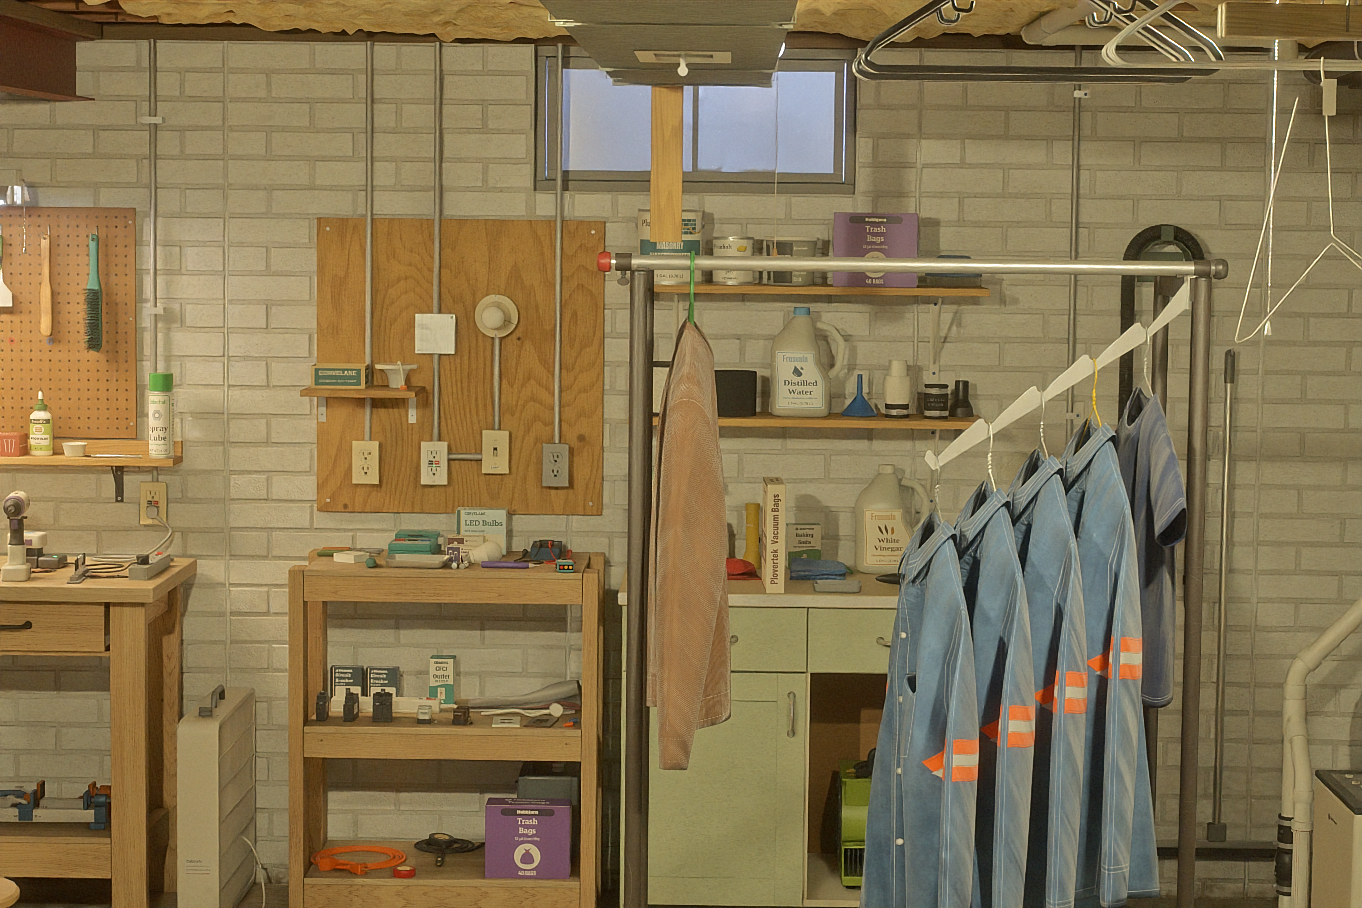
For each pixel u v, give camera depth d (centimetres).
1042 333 722.4
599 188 726.7
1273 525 725.8
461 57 718.3
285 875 738.5
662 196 549.8
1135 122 717.0
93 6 668.5
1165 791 732.7
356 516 729.5
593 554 723.0
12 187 669.6
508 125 719.7
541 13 639.3
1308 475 724.5
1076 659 432.0
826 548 728.3
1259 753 731.3
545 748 690.5
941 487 726.3
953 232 720.3
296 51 718.9
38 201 723.4
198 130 721.3
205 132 721.2
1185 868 452.7
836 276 701.4
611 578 729.9
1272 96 716.1
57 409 725.7
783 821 681.6
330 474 726.5
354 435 725.5
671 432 446.2
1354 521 725.4
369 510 727.2
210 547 730.9
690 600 446.2
